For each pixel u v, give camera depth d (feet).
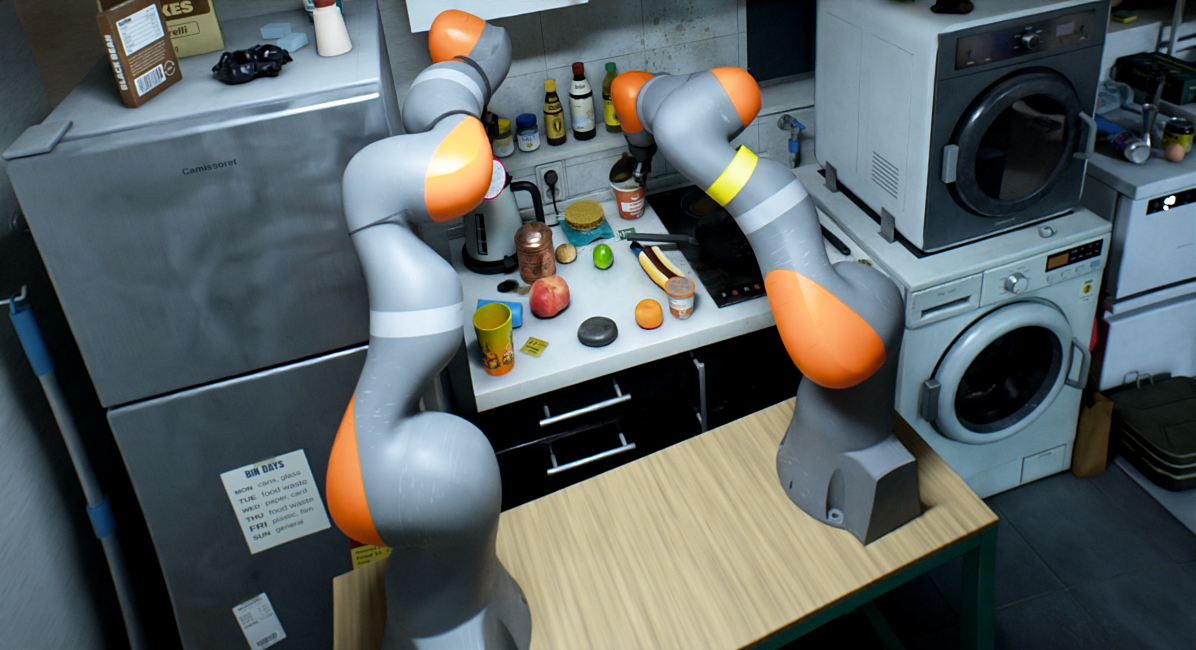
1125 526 6.757
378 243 3.583
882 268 6.082
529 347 5.374
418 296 3.508
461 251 6.534
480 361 5.317
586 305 5.745
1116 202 6.896
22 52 5.245
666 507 4.561
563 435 5.441
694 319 5.504
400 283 3.522
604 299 5.789
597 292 5.870
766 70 7.621
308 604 4.995
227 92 4.224
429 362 3.483
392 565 3.690
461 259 6.428
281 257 4.170
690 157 4.347
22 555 4.539
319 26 4.575
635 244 6.288
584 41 6.941
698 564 4.216
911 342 5.957
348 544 4.931
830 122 6.830
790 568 4.146
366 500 3.309
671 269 5.853
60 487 4.866
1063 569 6.446
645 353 5.326
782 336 4.142
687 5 7.118
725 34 7.334
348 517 3.350
